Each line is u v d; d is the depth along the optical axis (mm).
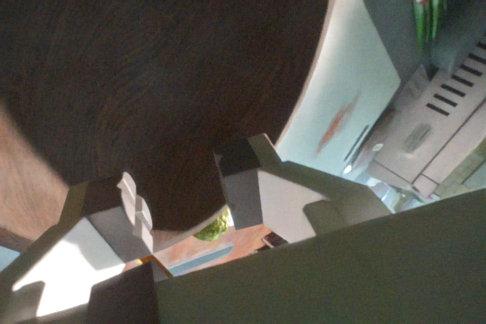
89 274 61
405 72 609
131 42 158
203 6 172
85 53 146
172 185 229
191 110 216
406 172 863
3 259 199
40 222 140
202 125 227
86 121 165
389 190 3040
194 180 240
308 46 197
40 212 142
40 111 140
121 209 59
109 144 184
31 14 119
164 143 216
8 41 117
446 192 2799
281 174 56
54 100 145
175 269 2297
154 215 218
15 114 129
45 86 139
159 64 179
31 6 118
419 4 395
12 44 119
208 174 244
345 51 334
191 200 240
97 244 62
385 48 416
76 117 159
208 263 2745
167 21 165
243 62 207
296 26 189
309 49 198
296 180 54
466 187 2700
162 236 219
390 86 549
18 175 132
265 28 191
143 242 68
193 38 183
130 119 188
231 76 212
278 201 61
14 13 114
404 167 863
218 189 250
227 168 61
